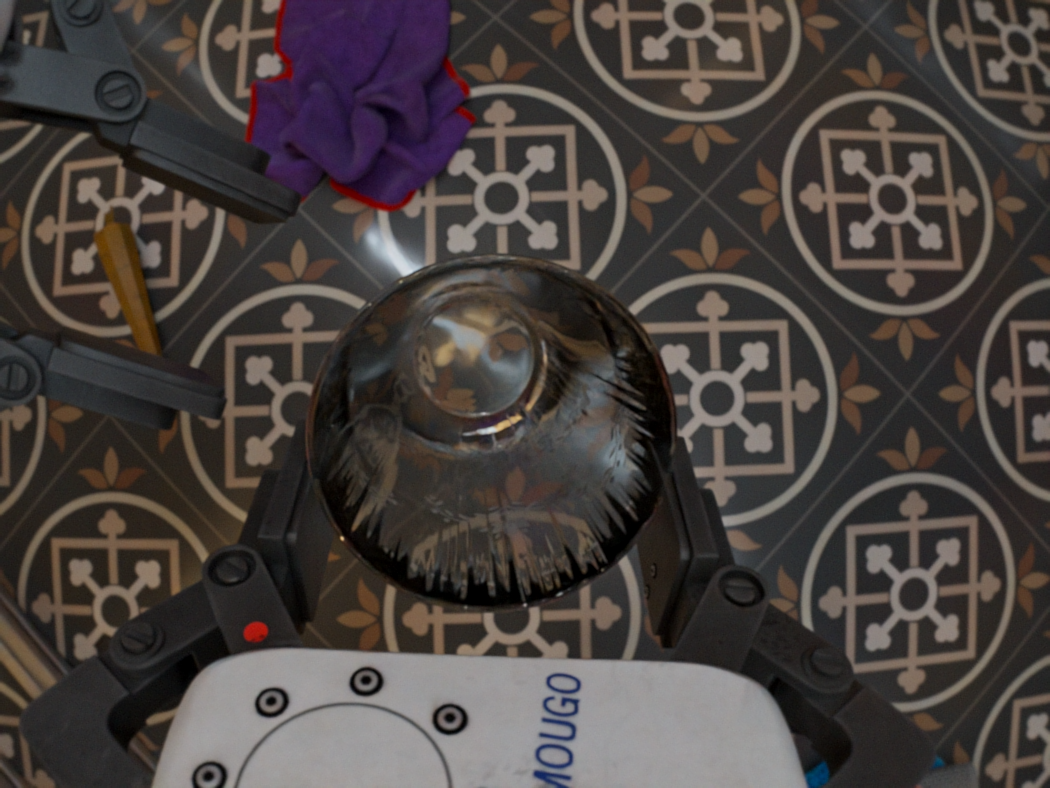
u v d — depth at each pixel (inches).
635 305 21.60
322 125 20.53
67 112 5.14
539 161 21.91
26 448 21.61
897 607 20.92
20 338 5.49
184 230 21.95
